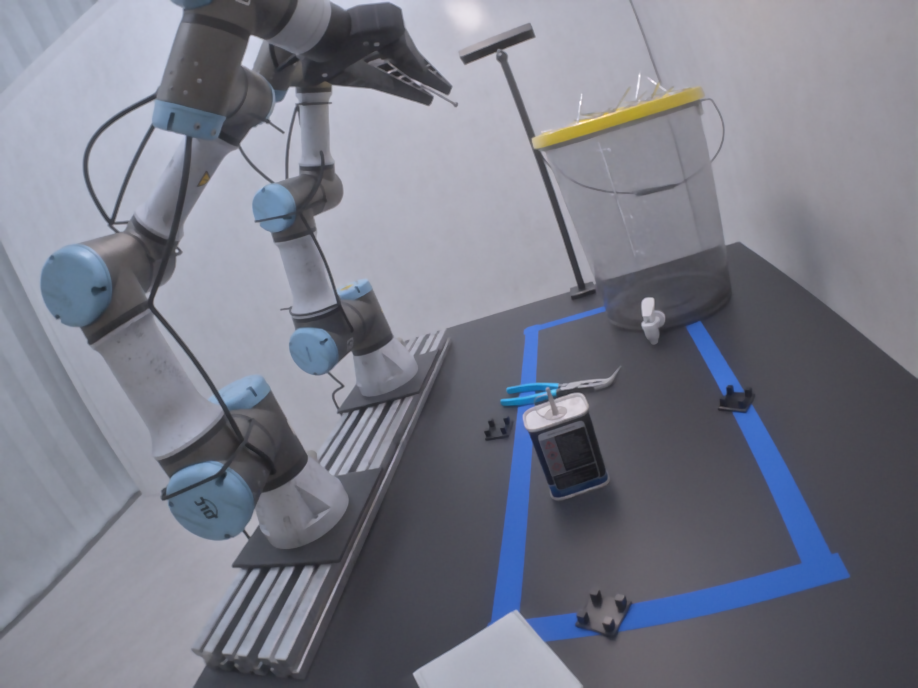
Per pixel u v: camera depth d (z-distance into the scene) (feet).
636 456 1.946
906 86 1.439
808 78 2.087
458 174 6.059
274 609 1.677
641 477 1.823
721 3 2.714
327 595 1.759
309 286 2.613
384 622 1.613
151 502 9.402
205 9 1.045
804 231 2.826
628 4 4.898
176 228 1.208
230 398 1.830
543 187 5.949
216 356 7.832
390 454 2.535
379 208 6.398
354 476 2.334
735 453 1.712
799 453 1.554
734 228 4.402
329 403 7.785
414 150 6.024
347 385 7.585
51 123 6.631
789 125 2.520
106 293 1.269
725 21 2.787
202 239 7.014
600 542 1.612
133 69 6.079
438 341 3.727
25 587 6.996
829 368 1.871
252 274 7.103
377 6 1.407
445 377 3.416
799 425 1.674
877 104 1.625
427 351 3.656
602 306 3.512
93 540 8.583
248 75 1.344
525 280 6.460
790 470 1.508
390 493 2.371
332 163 2.681
